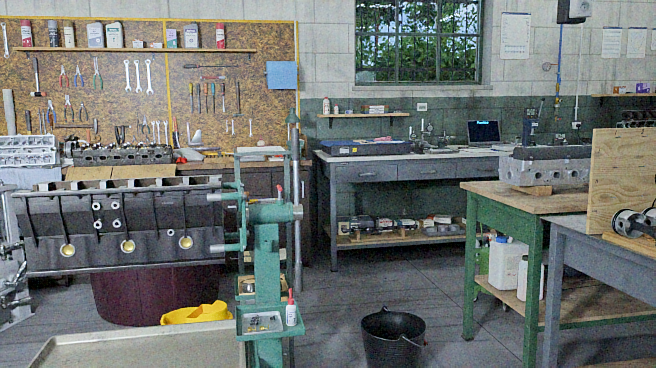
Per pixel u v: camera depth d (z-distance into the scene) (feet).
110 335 6.470
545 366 6.750
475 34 15.582
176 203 5.360
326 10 14.084
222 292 11.568
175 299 9.852
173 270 9.701
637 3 15.908
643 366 6.903
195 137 13.857
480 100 15.402
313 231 15.031
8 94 12.610
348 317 10.139
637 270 5.292
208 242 5.630
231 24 13.589
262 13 13.762
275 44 13.895
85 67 13.062
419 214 15.612
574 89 15.960
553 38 15.543
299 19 13.979
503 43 15.240
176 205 5.363
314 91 14.376
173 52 13.357
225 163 12.138
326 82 14.407
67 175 11.291
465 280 9.008
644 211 5.474
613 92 15.971
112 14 13.049
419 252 14.427
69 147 11.282
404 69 15.601
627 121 14.491
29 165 11.519
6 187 9.720
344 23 14.241
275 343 6.049
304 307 10.662
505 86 15.489
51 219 5.176
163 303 9.766
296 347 8.924
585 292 8.195
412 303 10.798
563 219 6.416
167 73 13.462
